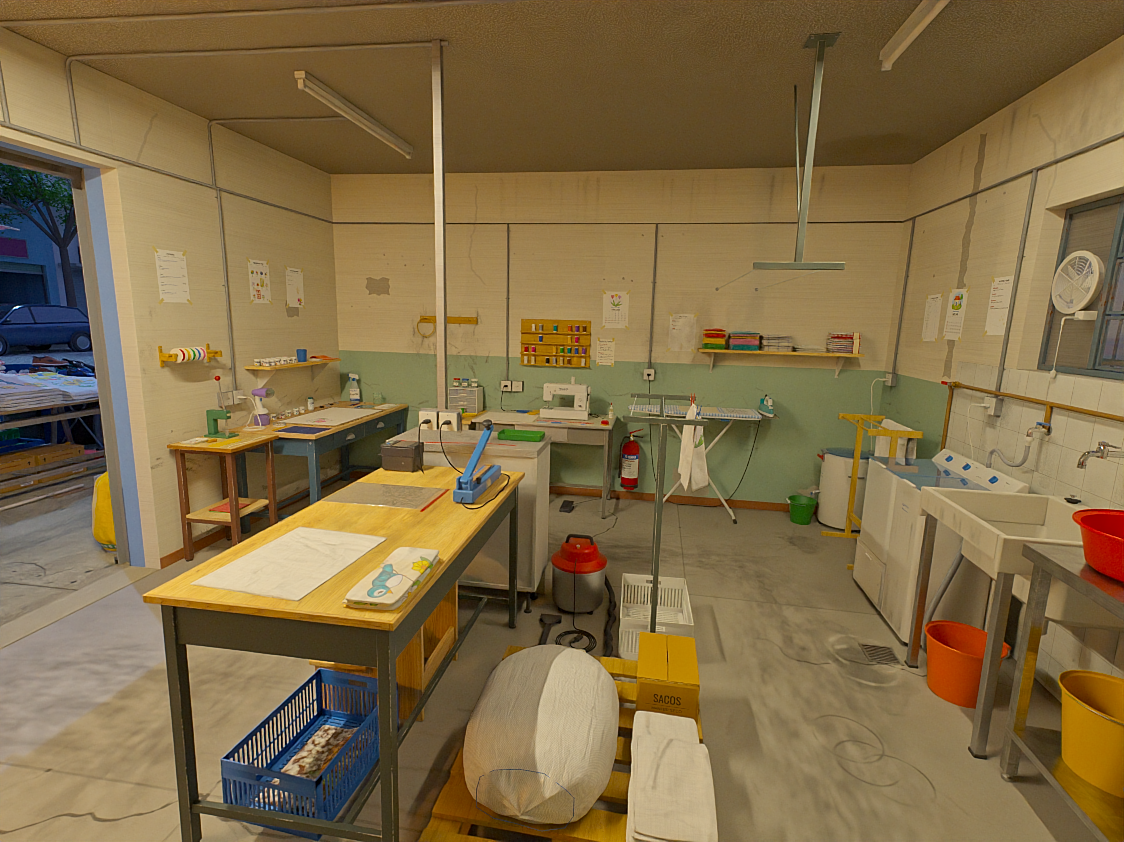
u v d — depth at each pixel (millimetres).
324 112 3354
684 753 1647
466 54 2552
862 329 4367
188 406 3521
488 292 4806
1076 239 2605
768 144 3727
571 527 4209
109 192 3029
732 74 2688
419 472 2694
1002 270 2969
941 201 3659
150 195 3196
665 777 1560
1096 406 2301
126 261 3082
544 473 2987
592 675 1952
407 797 1844
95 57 2694
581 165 4339
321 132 3730
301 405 4630
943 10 2127
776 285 4416
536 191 4600
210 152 3575
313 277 4700
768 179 4300
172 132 3318
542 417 4537
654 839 1396
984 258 3138
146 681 2387
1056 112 2647
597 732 1722
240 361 3932
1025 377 2737
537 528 2879
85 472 5300
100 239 3086
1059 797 1934
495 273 4769
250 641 1505
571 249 4630
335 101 3076
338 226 4930
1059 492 2476
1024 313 2773
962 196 3409
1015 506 2447
